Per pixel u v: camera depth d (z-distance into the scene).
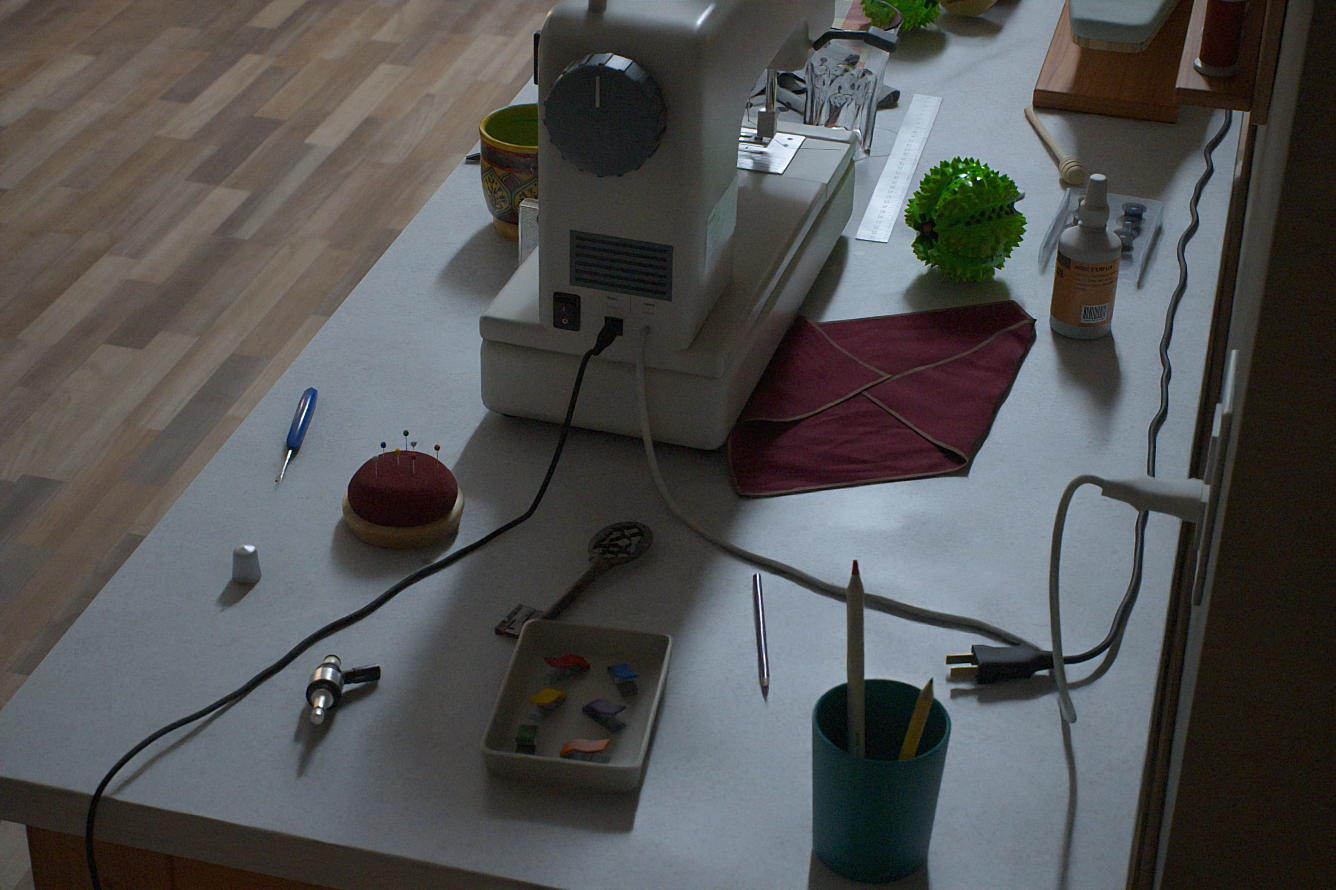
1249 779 1.067
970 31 2.306
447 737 1.345
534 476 1.587
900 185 1.995
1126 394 1.701
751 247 1.698
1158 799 1.655
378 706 1.368
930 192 1.811
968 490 1.585
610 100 1.456
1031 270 1.867
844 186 1.857
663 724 1.360
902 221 1.937
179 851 1.298
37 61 4.142
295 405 1.660
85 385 3.179
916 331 1.773
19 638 2.685
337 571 1.485
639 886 1.242
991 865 1.263
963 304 1.814
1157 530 1.548
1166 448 1.638
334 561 1.494
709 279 1.579
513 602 1.461
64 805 1.303
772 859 1.263
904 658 1.420
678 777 1.319
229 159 3.810
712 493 1.574
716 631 1.439
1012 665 1.395
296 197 3.695
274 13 4.366
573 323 1.575
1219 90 1.538
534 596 1.467
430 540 1.509
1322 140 0.912
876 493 1.579
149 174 3.755
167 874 1.331
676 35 1.470
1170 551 1.527
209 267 3.484
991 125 2.110
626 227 1.531
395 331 1.756
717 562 1.504
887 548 1.522
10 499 2.933
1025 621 1.456
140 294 3.406
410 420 1.646
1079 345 1.762
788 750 1.342
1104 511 1.566
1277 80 1.435
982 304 1.812
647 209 1.520
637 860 1.259
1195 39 1.614
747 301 1.626
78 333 3.302
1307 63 0.899
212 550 1.502
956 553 1.519
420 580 1.479
